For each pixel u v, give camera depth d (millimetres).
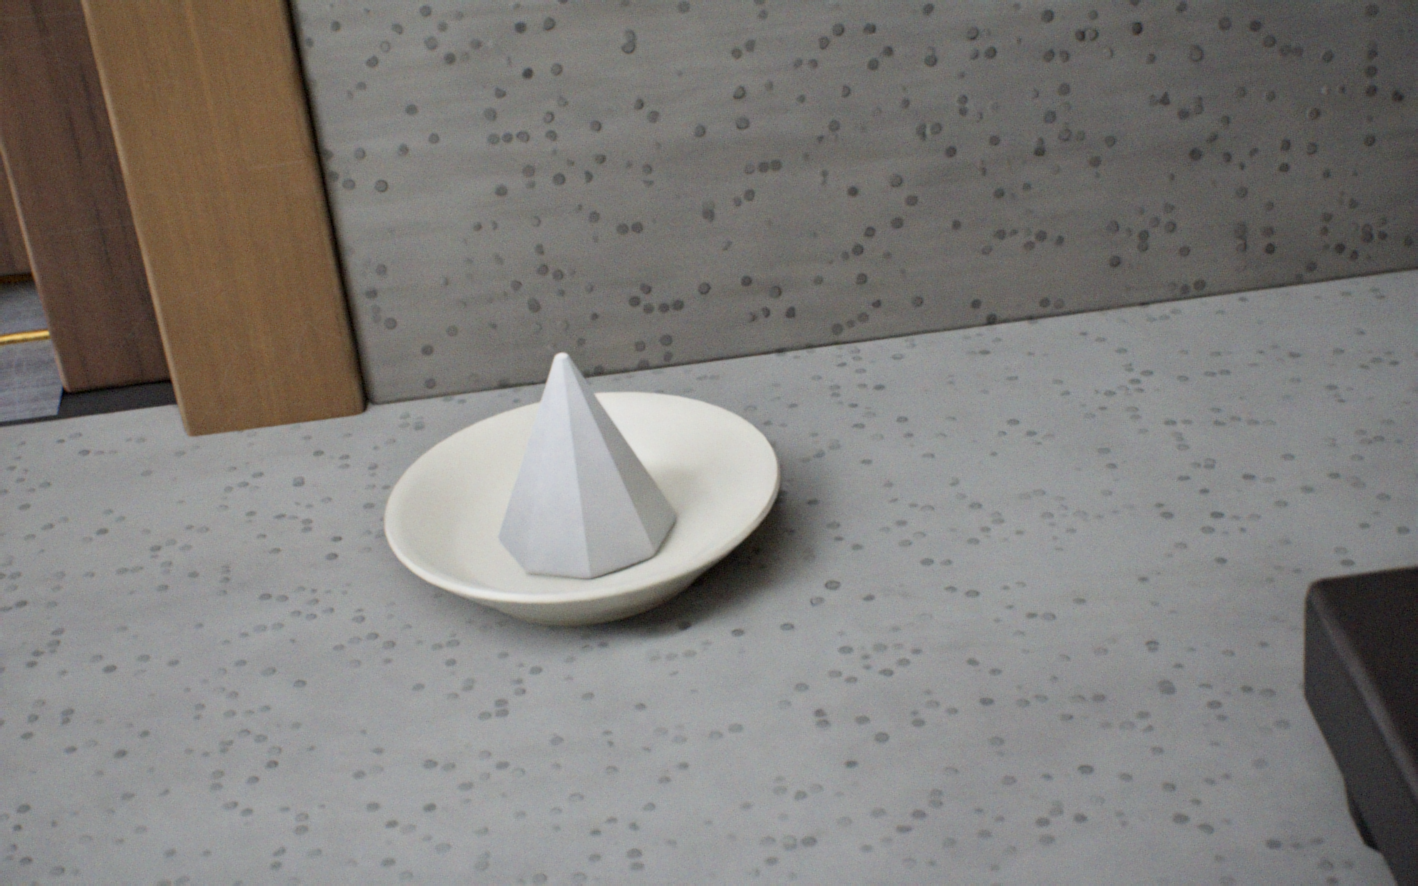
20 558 622
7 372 716
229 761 534
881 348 669
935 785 498
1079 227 660
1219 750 498
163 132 627
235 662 568
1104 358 649
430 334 663
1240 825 477
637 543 571
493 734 532
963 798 494
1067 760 501
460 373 669
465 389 672
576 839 496
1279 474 588
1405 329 645
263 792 523
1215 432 609
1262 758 494
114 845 512
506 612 573
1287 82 645
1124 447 608
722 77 634
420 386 671
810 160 646
